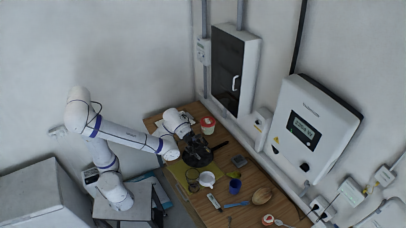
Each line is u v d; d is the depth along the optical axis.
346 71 0.697
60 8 1.059
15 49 1.023
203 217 1.229
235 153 1.604
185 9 1.530
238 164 1.493
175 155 1.289
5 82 1.094
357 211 0.808
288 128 0.915
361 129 0.713
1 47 0.942
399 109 0.533
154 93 1.886
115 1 1.237
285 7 0.825
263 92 1.209
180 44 1.710
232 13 1.160
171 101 2.035
